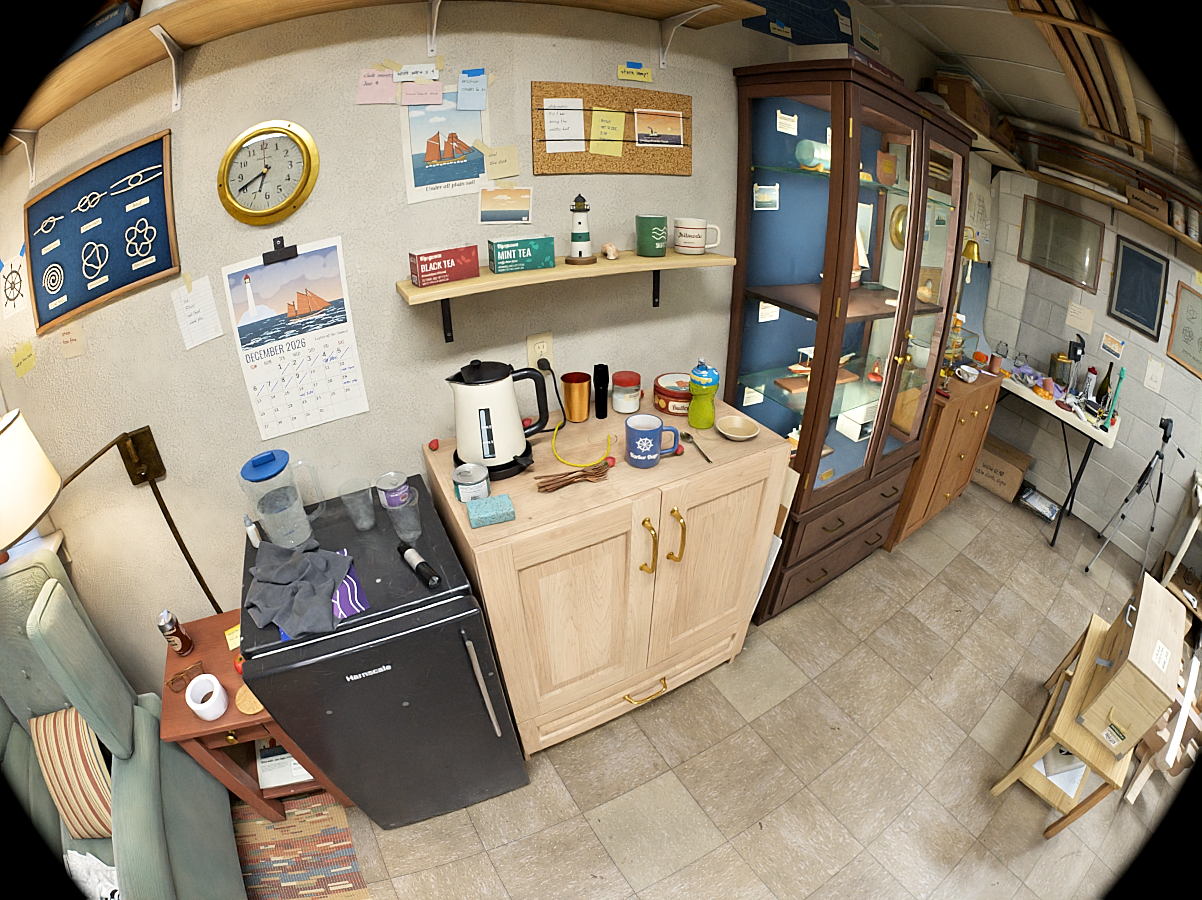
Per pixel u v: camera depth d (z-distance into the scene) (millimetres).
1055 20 410
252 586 864
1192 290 1036
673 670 1465
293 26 613
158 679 1077
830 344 1211
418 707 904
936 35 1196
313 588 847
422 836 1121
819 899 899
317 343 1000
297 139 730
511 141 995
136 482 854
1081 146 1434
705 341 1542
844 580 2009
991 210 2171
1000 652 1526
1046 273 2062
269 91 674
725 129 1216
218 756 878
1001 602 1757
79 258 576
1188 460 1314
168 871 461
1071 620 1555
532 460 1085
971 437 2093
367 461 1193
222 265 808
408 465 1256
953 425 1884
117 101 459
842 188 1008
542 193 1094
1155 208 1020
